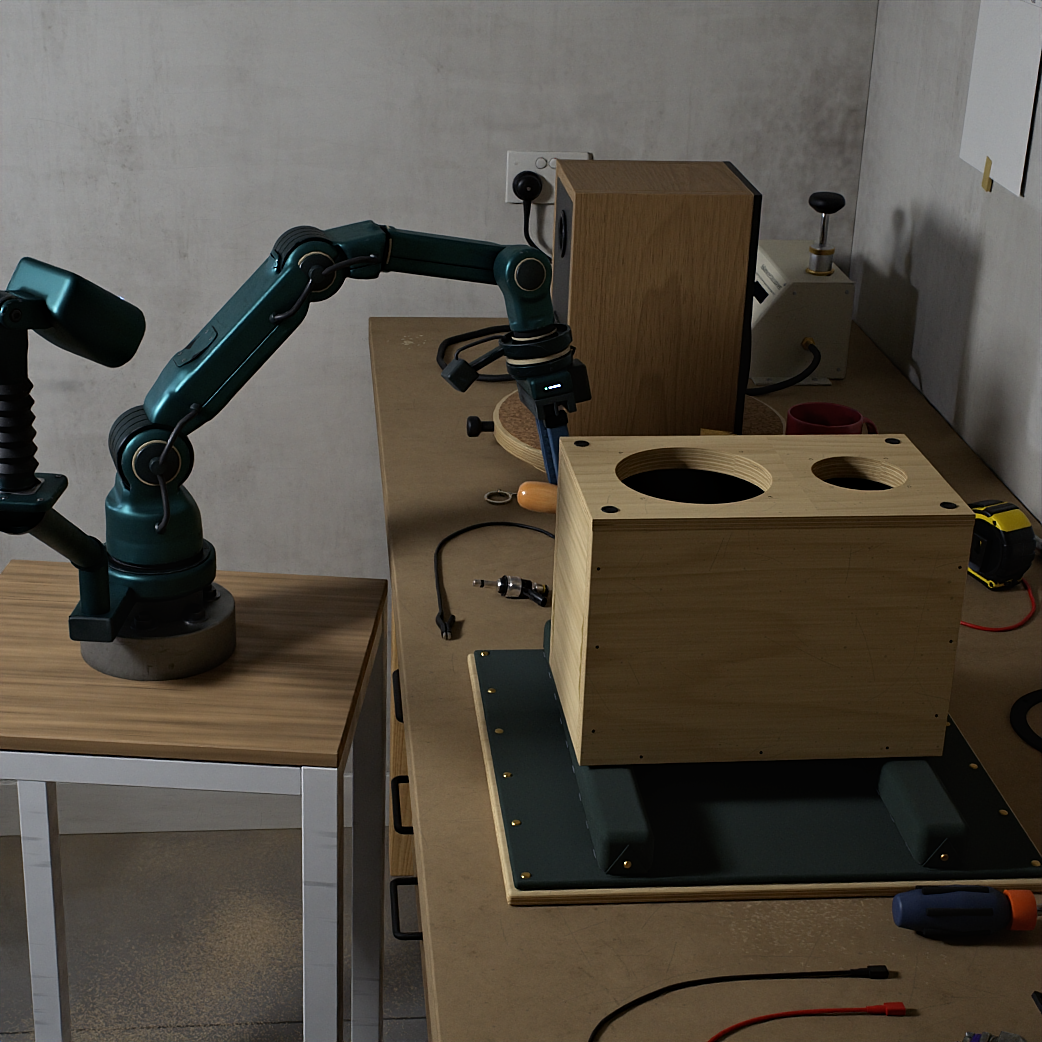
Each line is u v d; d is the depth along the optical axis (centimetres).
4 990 261.5
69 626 170.4
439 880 136.1
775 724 141.9
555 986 125.0
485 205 267.3
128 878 287.5
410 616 176.5
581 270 202.4
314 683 178.8
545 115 263.3
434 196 266.1
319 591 197.9
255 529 282.7
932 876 136.4
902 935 131.9
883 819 143.0
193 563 178.6
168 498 174.3
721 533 135.2
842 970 127.8
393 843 288.0
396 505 201.7
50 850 212.8
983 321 221.3
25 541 279.8
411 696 161.8
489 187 266.4
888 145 257.7
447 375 177.5
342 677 180.1
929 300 240.7
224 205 263.7
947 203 233.8
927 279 241.4
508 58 259.8
